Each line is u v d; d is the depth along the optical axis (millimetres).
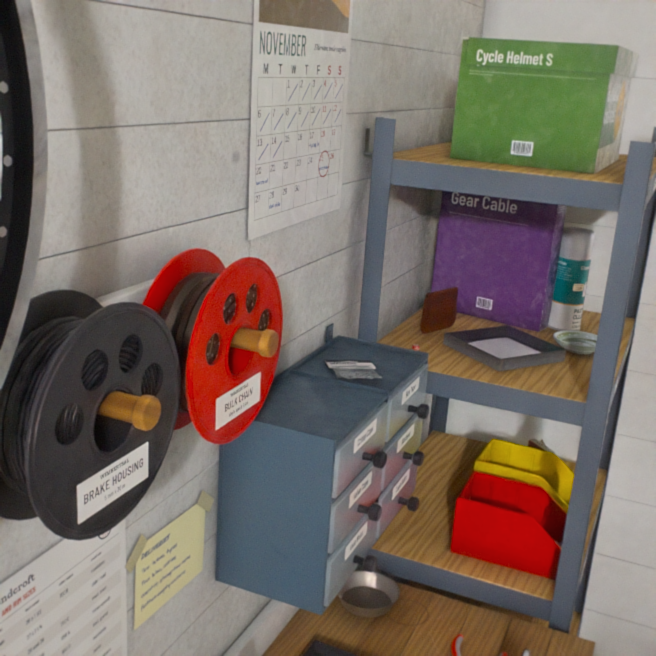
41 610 805
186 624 1095
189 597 1089
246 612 1268
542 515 1591
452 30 1712
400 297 1708
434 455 1935
